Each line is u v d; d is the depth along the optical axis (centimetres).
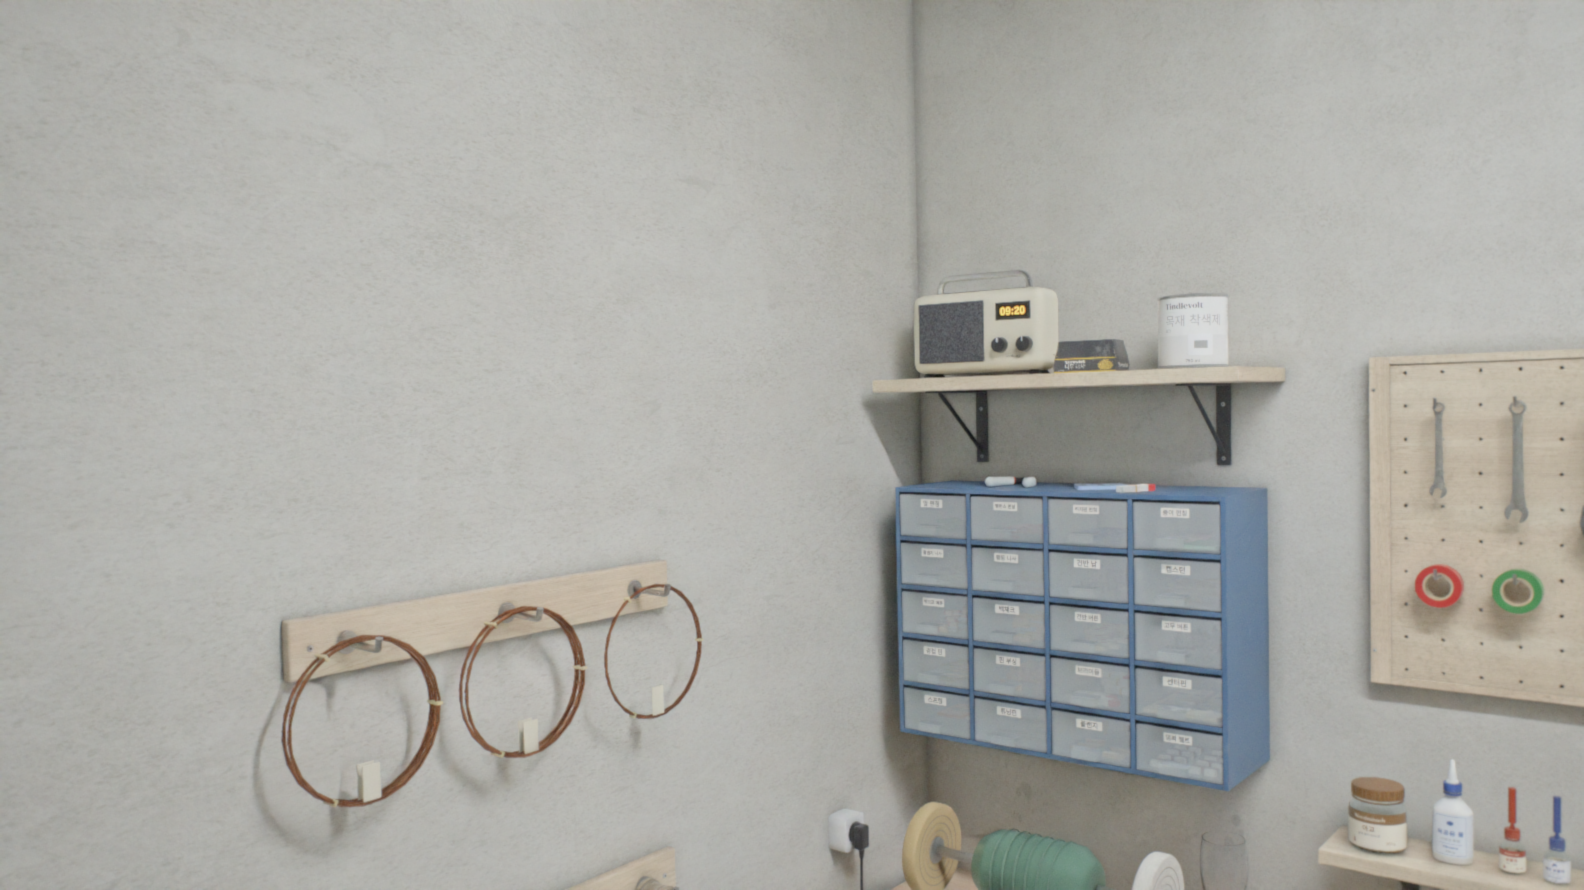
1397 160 182.5
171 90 126.6
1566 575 169.4
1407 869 174.1
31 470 116.6
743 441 197.4
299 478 137.9
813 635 212.2
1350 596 189.5
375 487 145.4
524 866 163.1
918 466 238.1
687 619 187.4
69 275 119.1
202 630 129.4
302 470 138.1
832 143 215.7
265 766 134.9
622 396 176.6
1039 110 219.4
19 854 116.0
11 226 115.2
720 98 192.7
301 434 138.0
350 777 143.0
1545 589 171.1
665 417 183.5
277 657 135.9
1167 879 177.7
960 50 229.1
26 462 116.3
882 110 227.8
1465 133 176.6
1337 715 191.5
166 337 126.3
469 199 155.7
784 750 206.1
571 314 169.0
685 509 187.0
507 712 160.8
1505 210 173.9
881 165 227.6
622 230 176.4
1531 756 174.9
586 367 171.2
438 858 152.5
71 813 119.5
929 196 234.9
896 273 231.7
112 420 122.3
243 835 133.0
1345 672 190.5
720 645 193.4
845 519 219.4
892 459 231.0
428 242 150.9
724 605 194.1
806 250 210.1
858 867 223.1
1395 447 182.5
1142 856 213.3
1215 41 198.8
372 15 144.7
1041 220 220.1
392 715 147.3
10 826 115.4
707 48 190.3
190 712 128.5
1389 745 186.9
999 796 231.1
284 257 136.3
